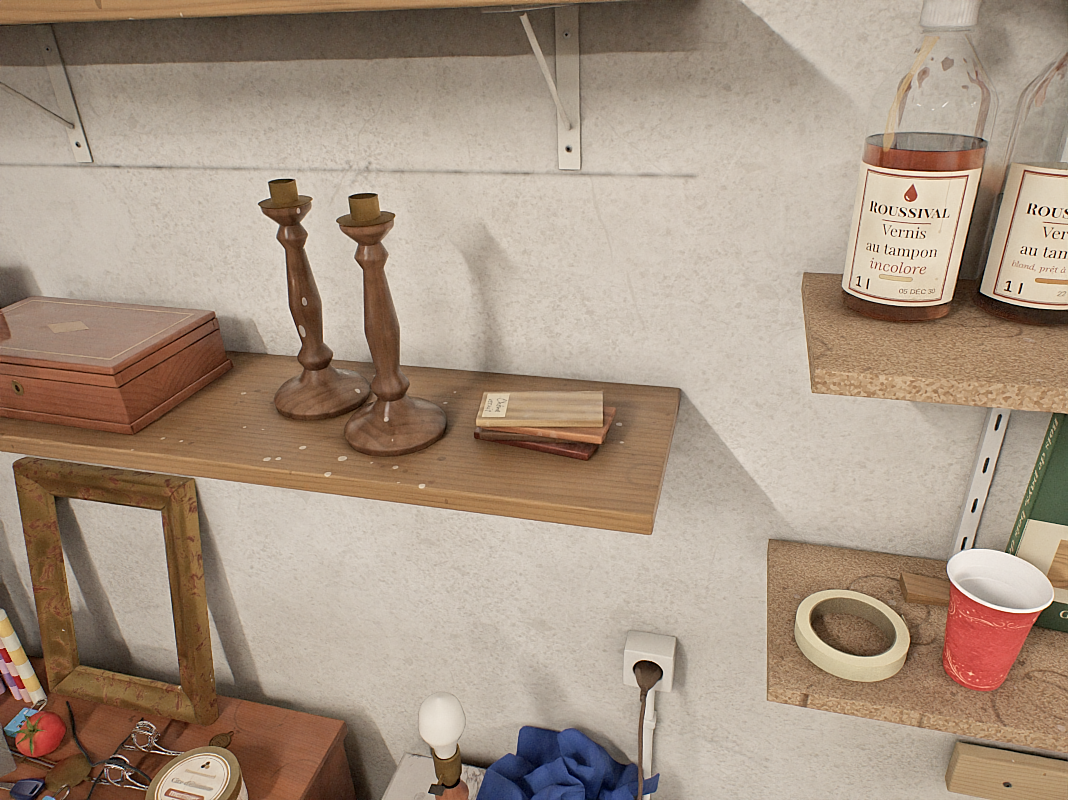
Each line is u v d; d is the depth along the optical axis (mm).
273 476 724
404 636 1145
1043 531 702
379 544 1068
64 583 1200
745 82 682
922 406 779
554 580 1016
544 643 1076
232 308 942
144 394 798
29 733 1134
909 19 630
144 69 824
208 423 803
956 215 571
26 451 798
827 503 859
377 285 692
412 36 737
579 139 738
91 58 834
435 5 491
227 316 950
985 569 691
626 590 993
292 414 799
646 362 834
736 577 938
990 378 526
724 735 1071
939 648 731
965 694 683
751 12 656
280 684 1280
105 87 846
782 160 704
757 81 679
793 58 664
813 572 831
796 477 853
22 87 872
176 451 755
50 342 818
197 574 1126
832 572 830
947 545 845
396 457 730
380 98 773
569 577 1007
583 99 724
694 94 697
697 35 675
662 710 1079
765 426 834
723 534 914
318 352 805
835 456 829
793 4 646
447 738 872
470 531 1014
